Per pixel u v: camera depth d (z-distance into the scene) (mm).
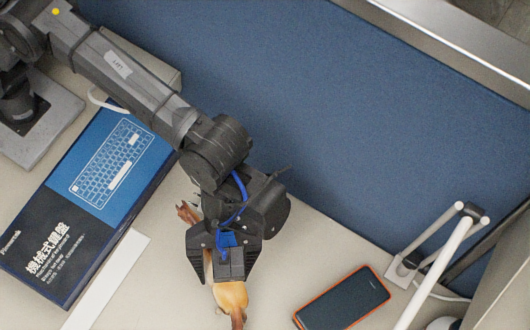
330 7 774
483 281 867
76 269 1084
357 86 866
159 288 1126
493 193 892
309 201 1218
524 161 806
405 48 761
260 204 791
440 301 1127
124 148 1138
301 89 942
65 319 1111
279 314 1117
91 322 1108
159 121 773
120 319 1112
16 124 1174
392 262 1136
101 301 1117
